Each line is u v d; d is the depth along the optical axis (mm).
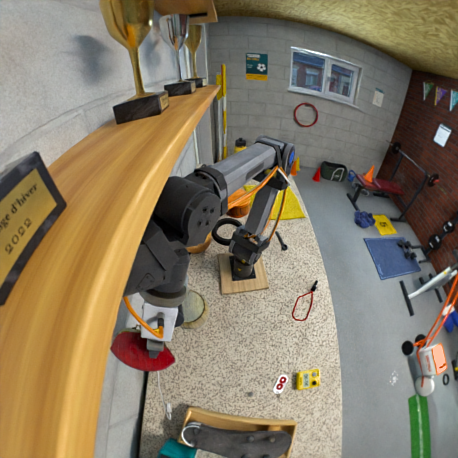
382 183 1821
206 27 1168
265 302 548
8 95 72
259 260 645
